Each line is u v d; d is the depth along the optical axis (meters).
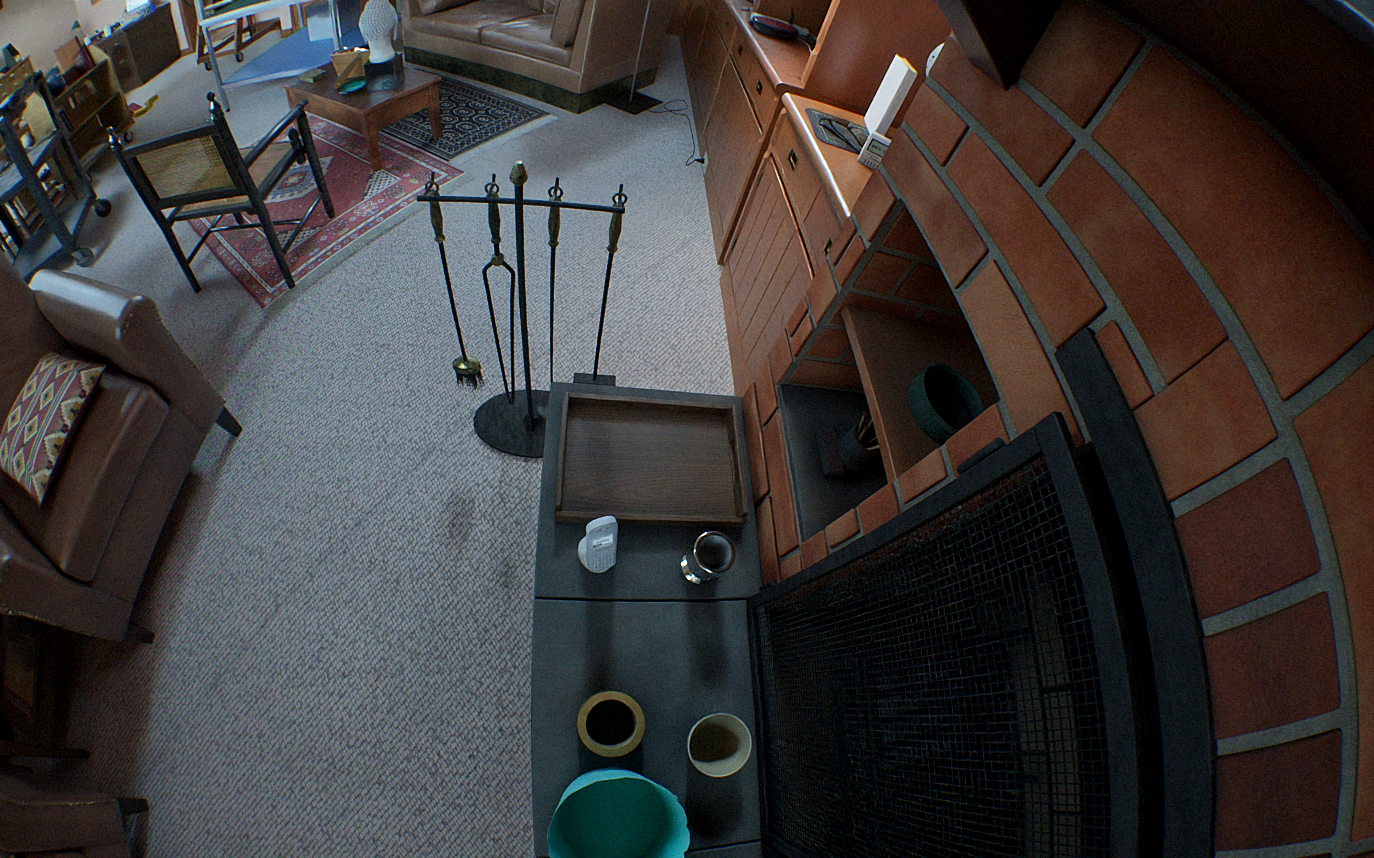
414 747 0.876
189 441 0.877
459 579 1.093
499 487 1.230
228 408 1.122
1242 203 0.130
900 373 0.622
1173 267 0.190
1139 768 0.154
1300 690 0.083
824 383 0.845
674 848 0.534
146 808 0.511
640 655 0.740
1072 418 0.282
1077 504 0.242
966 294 0.395
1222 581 0.153
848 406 0.855
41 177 1.072
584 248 1.726
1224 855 0.083
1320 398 0.098
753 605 0.779
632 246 1.783
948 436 0.553
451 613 1.050
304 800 0.727
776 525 0.800
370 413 1.238
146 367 0.679
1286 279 0.112
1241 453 0.150
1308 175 0.080
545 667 0.699
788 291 1.161
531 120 2.143
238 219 1.423
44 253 0.918
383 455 1.192
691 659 0.754
